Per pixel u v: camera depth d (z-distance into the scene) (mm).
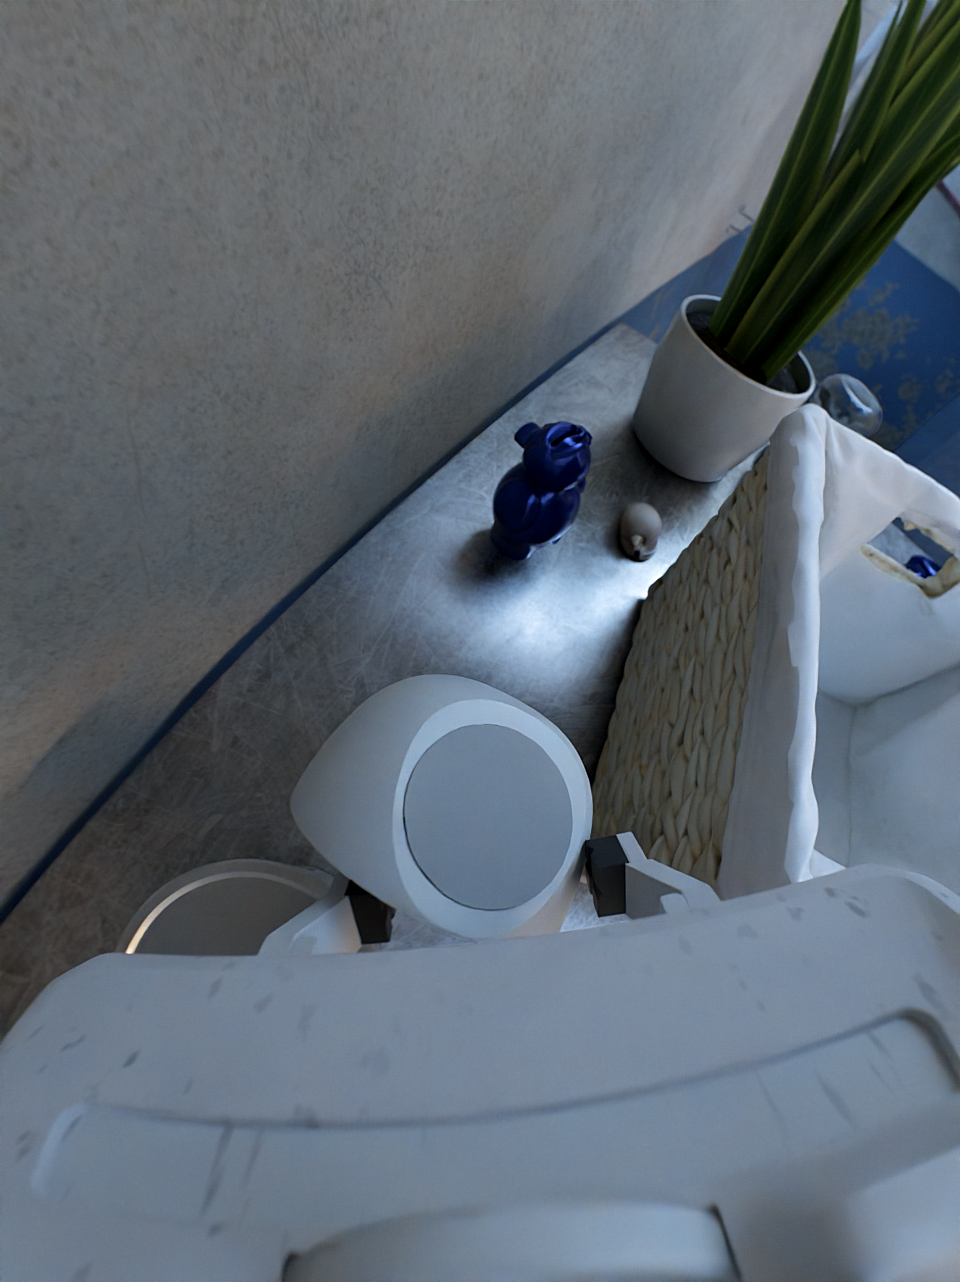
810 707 161
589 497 459
